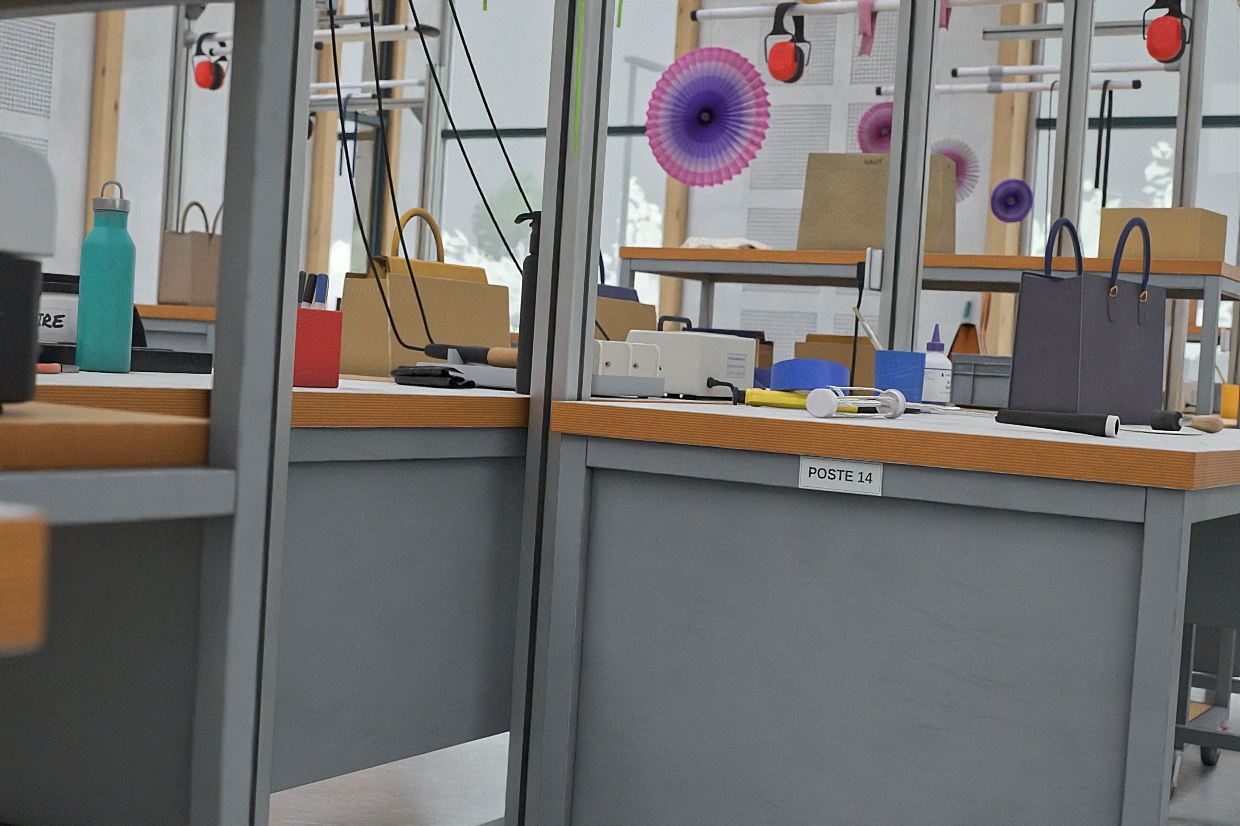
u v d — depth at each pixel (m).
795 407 2.543
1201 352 3.389
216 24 9.682
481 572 2.257
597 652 2.171
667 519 2.118
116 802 1.145
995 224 9.190
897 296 3.211
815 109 9.850
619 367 2.585
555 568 2.183
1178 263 3.409
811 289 9.858
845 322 9.746
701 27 10.243
